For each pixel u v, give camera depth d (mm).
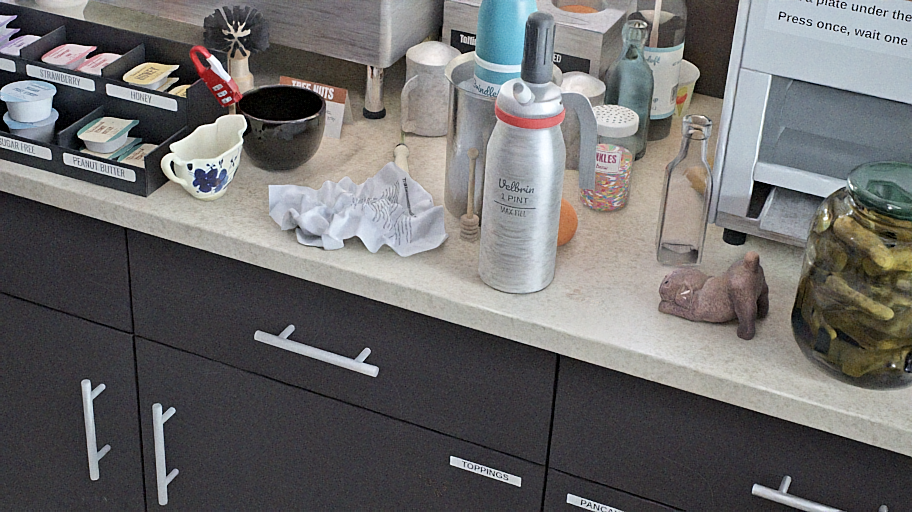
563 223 1591
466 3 1860
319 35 1823
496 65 1566
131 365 1799
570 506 1609
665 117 1835
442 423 1632
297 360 1679
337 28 1807
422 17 1867
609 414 1530
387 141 1816
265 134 1686
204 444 1809
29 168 1708
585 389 1528
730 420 1470
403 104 1789
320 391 1687
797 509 1486
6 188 1712
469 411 1607
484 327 1514
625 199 1697
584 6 1912
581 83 1734
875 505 1445
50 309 1815
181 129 1699
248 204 1662
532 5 1550
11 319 1852
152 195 1668
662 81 1804
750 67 1510
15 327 1856
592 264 1588
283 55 2026
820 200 1568
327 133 1819
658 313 1511
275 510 1811
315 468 1748
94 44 1823
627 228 1660
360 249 1590
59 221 1737
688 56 1969
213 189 1643
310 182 1714
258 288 1654
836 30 1455
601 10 1903
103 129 1706
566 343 1480
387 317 1595
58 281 1785
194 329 1726
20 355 1877
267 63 2000
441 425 1633
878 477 1429
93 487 1938
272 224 1626
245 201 1668
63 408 1889
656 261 1601
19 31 1861
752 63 1508
